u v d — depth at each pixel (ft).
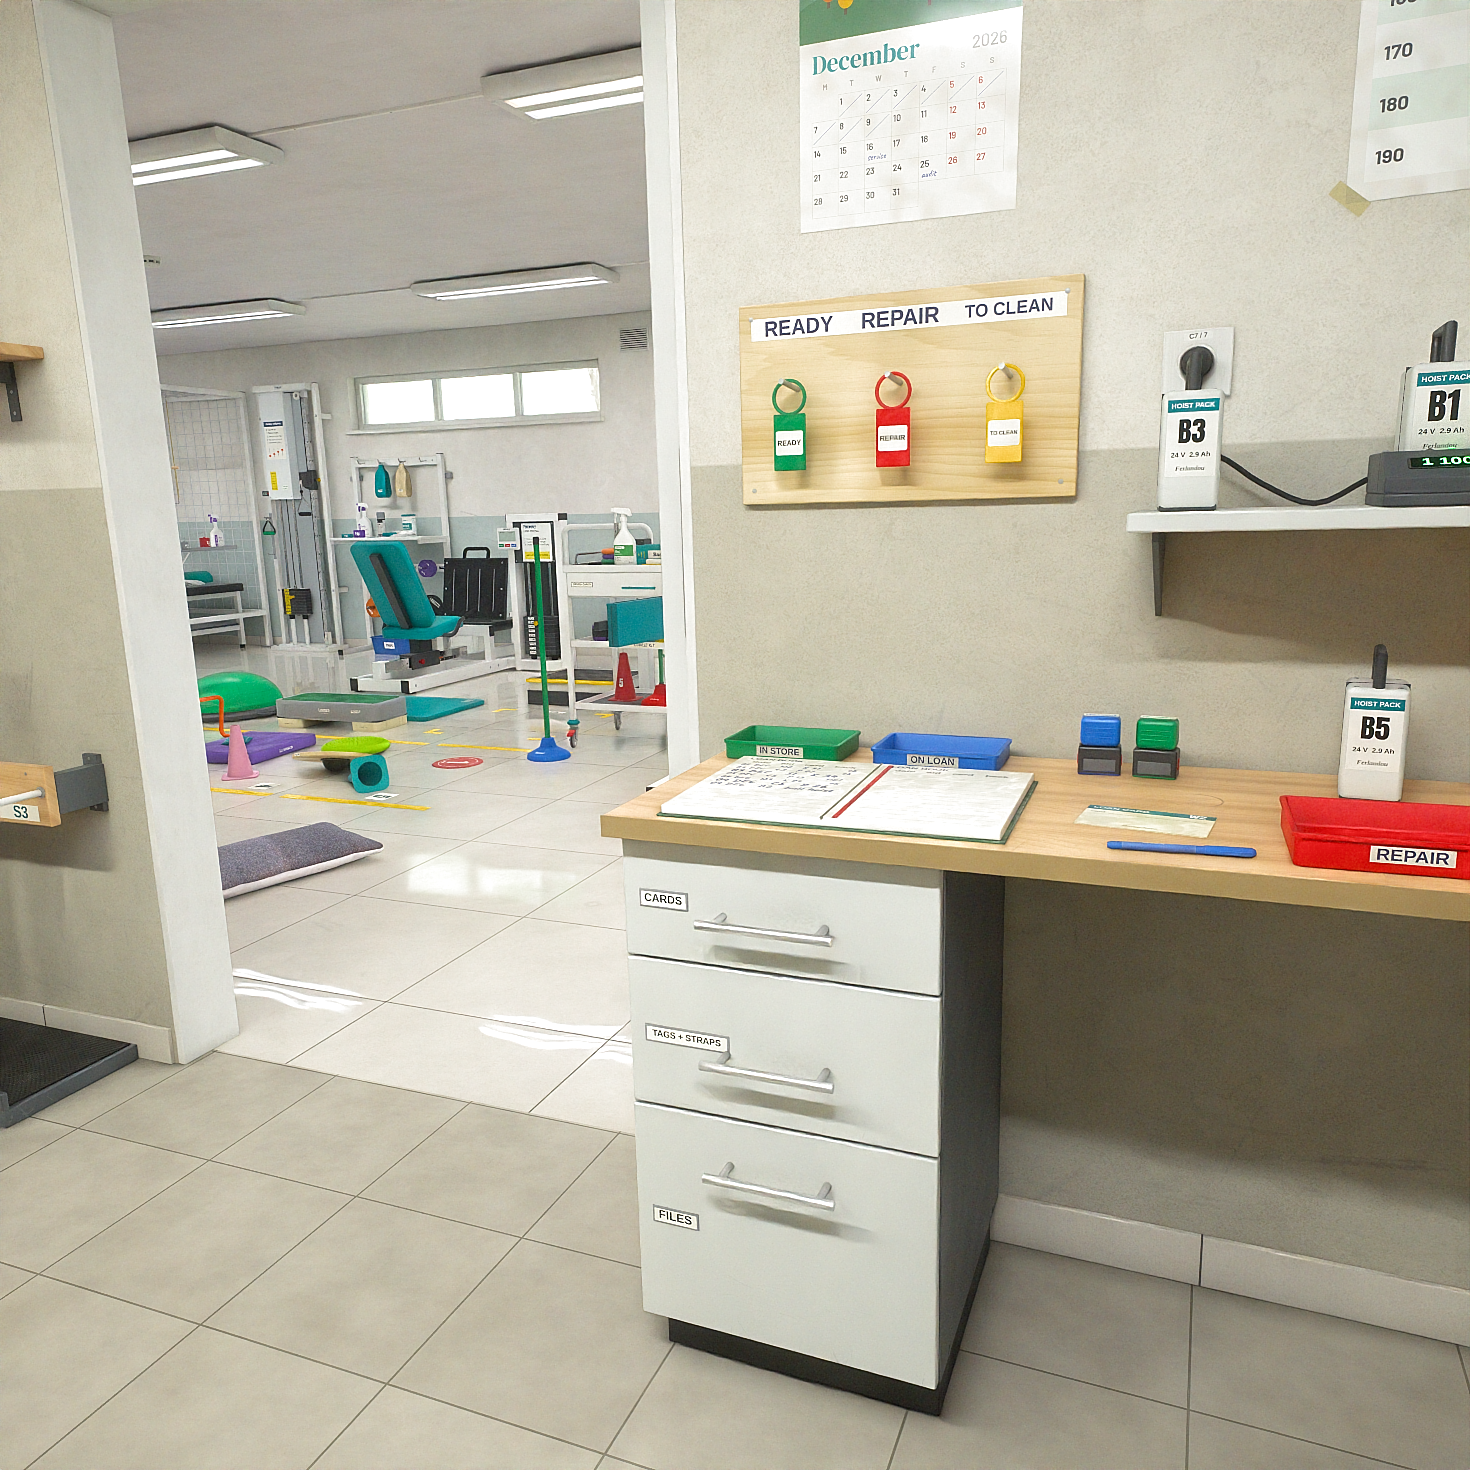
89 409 7.238
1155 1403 4.898
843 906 4.346
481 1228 6.180
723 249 5.510
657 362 6.340
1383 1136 5.172
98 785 7.794
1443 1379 5.006
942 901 4.229
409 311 26.509
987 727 5.481
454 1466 4.669
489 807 14.812
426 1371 5.178
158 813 7.780
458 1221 6.246
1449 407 4.083
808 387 5.432
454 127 13.825
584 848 12.934
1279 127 4.574
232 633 34.012
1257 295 4.712
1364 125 4.465
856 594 5.596
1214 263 4.747
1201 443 4.337
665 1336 5.348
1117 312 4.918
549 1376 5.126
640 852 4.640
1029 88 4.880
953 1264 4.792
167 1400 5.065
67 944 8.334
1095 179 4.852
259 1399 5.051
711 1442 4.748
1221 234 4.718
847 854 4.201
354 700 20.361
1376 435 4.652
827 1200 4.482
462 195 16.811
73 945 8.311
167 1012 8.076
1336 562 4.793
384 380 30.611
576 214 18.046
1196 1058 5.417
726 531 5.787
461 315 27.212
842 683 5.713
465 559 27.180
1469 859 3.555
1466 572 4.628
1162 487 4.412
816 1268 4.712
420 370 29.809
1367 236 4.534
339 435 31.171
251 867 11.650
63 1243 6.173
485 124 13.741
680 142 5.488
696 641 5.970
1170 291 4.827
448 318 27.599
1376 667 4.373
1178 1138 5.525
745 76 5.313
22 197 7.098
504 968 9.632
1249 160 4.632
